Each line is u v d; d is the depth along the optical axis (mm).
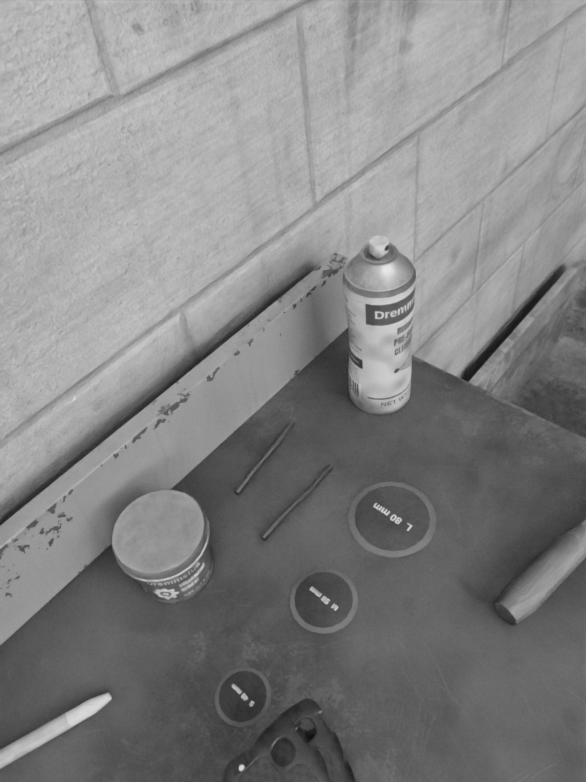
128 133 498
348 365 746
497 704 491
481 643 522
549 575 527
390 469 644
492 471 631
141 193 531
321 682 515
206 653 540
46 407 556
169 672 532
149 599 577
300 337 714
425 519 600
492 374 1355
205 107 543
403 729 486
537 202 1256
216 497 643
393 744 480
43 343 522
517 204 1181
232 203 617
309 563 585
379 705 499
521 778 458
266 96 591
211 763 484
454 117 869
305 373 745
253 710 503
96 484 564
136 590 584
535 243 1356
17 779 490
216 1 506
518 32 903
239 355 642
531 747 470
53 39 424
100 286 541
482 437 659
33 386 533
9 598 543
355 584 567
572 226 1506
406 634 533
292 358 720
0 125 422
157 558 521
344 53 646
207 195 588
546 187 1258
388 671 515
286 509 618
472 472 632
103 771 487
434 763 469
